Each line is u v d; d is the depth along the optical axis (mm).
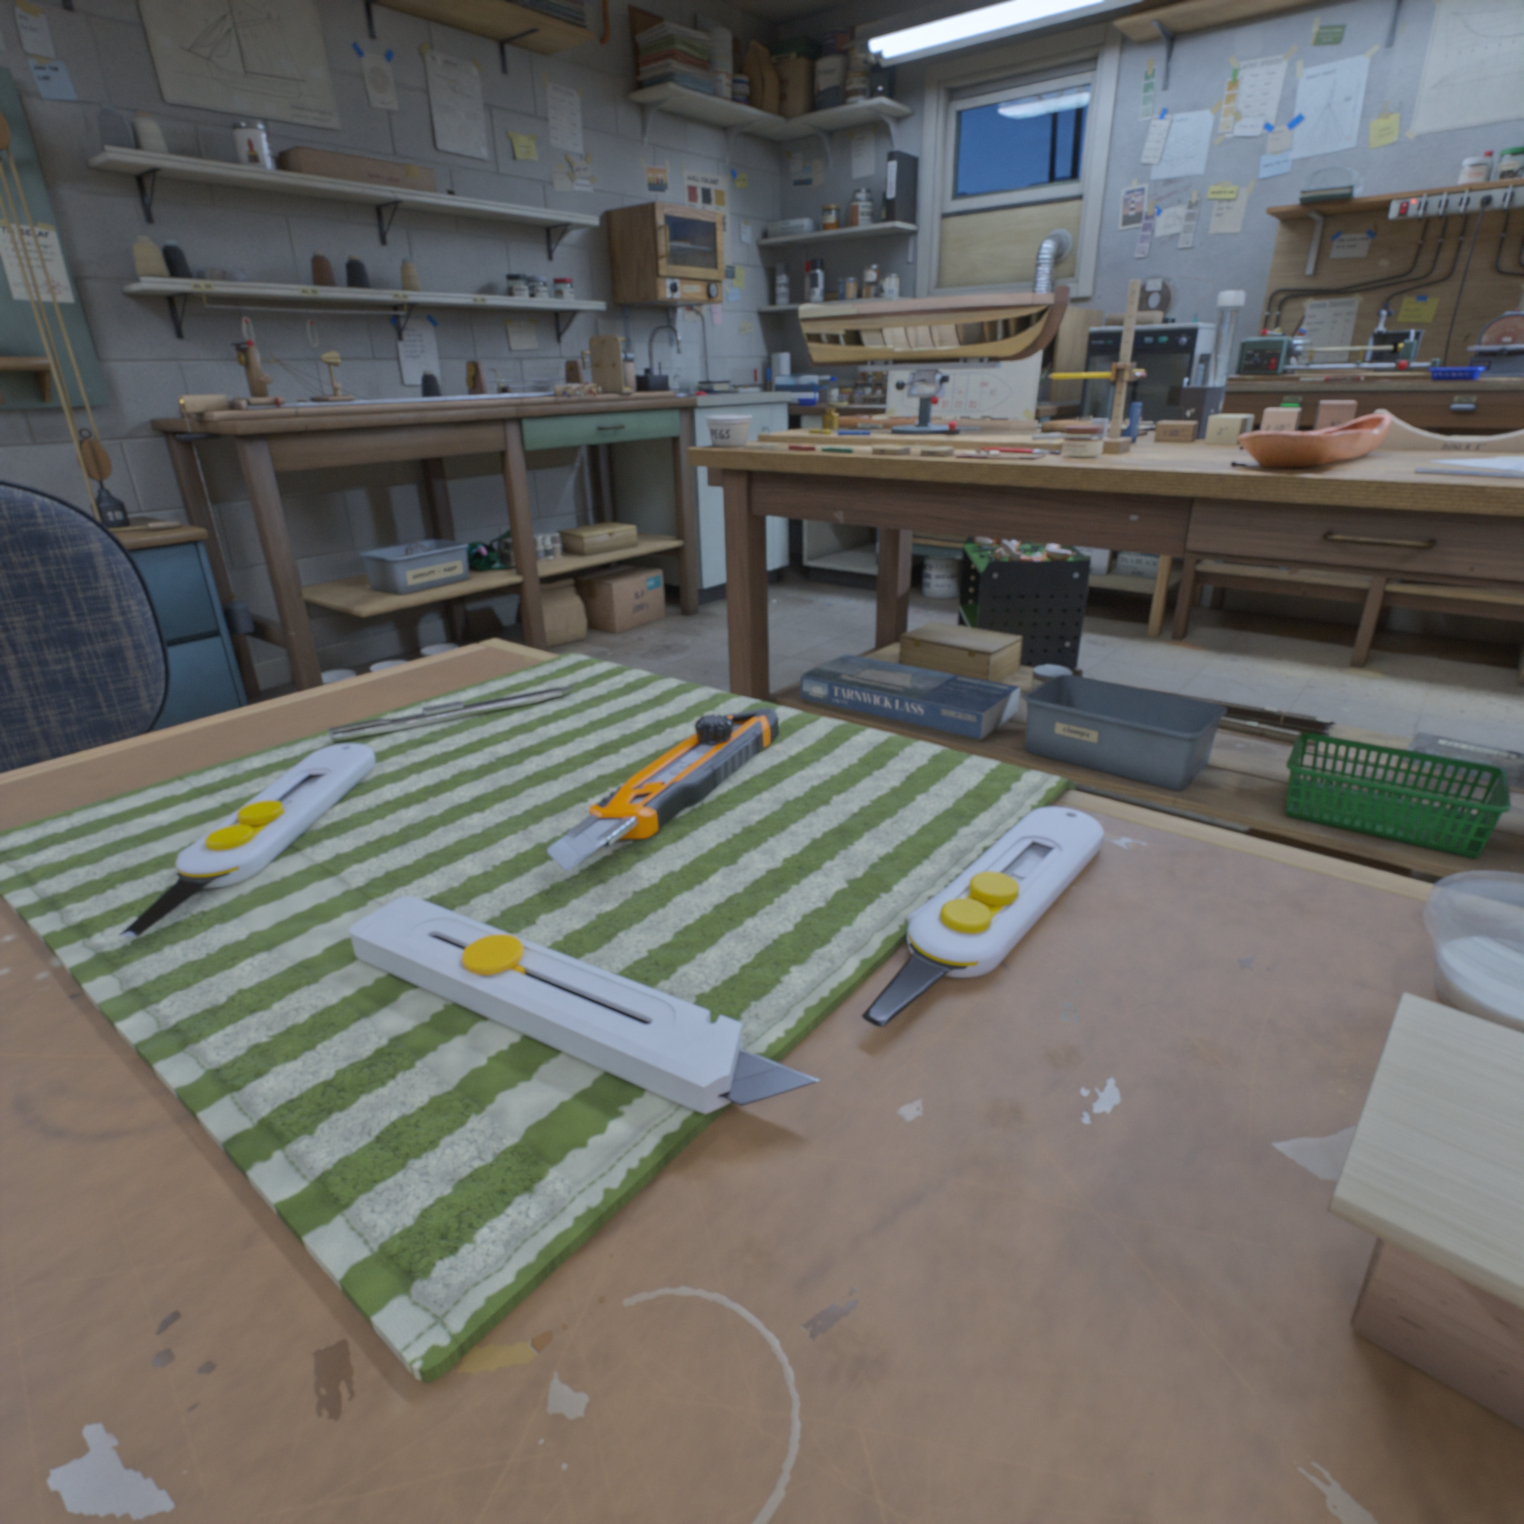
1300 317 3182
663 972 296
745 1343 187
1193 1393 176
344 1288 196
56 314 2308
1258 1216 212
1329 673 2882
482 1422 174
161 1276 204
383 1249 204
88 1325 193
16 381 2278
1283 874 352
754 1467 166
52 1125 246
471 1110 242
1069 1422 171
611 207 3589
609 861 364
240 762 468
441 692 578
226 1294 199
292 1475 166
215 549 2698
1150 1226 210
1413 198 2736
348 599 2768
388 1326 187
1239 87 3099
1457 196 2673
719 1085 234
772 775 438
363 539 3119
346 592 2860
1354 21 2865
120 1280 203
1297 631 3336
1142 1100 246
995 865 344
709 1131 239
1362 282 3044
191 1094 250
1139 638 3297
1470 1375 171
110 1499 163
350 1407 177
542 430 2936
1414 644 3155
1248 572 3048
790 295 4468
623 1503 161
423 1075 255
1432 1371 176
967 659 2190
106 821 408
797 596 4025
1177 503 1381
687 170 3845
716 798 416
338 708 554
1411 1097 180
